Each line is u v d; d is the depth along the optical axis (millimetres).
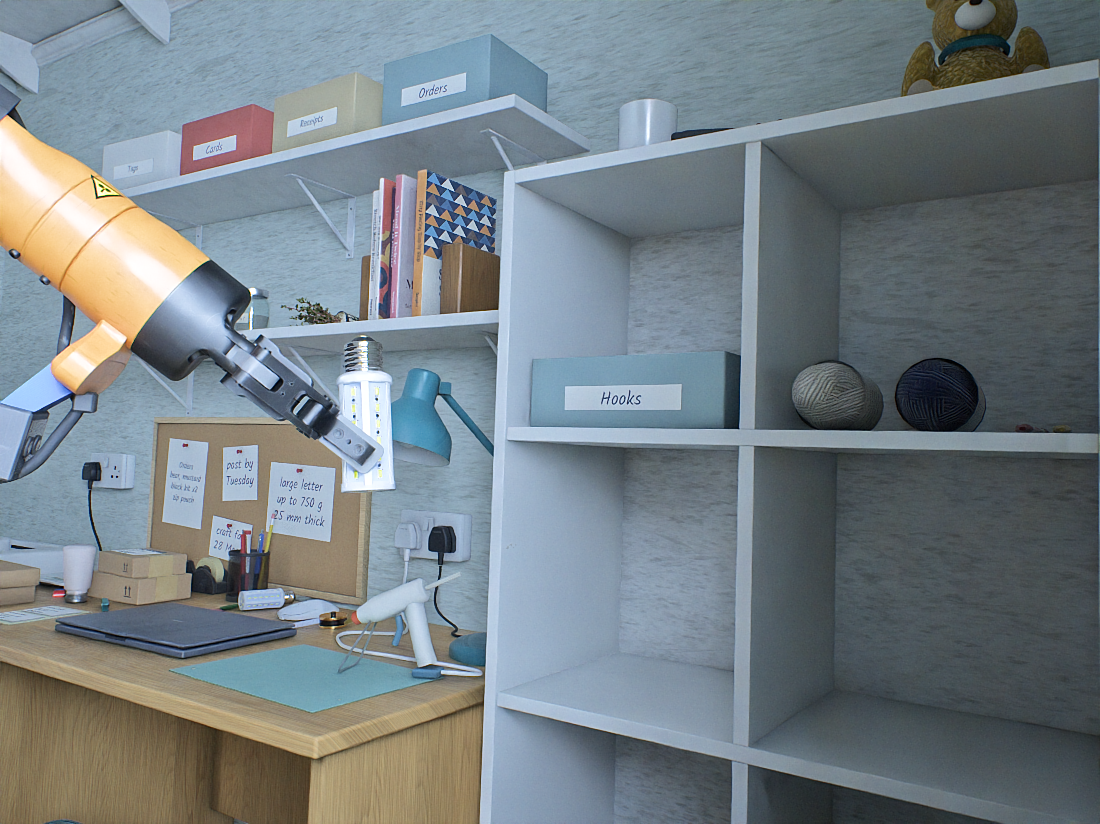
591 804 1329
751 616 959
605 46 1532
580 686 1178
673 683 1212
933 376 898
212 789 1846
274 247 1988
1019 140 965
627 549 1404
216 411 2064
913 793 857
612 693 1149
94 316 530
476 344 1606
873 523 1199
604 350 1367
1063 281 1095
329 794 994
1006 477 1114
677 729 1004
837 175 1098
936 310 1173
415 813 1111
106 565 1780
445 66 1458
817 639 1153
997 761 935
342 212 1872
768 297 1007
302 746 965
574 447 1294
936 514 1156
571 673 1248
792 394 987
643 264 1423
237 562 1840
